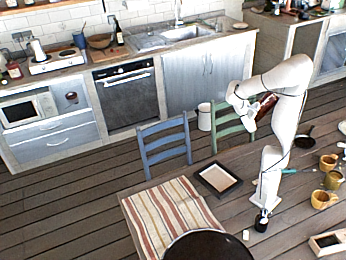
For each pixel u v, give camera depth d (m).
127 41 2.952
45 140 2.666
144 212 1.381
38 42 2.396
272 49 3.297
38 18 2.684
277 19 3.095
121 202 1.442
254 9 3.412
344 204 1.337
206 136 3.011
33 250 2.077
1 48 2.692
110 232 2.156
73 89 3.018
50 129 2.627
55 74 2.416
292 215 1.310
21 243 2.141
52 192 2.524
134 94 2.811
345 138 1.723
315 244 1.140
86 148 2.934
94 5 2.825
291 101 0.999
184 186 1.496
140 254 1.209
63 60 2.476
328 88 3.621
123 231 2.154
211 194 1.451
